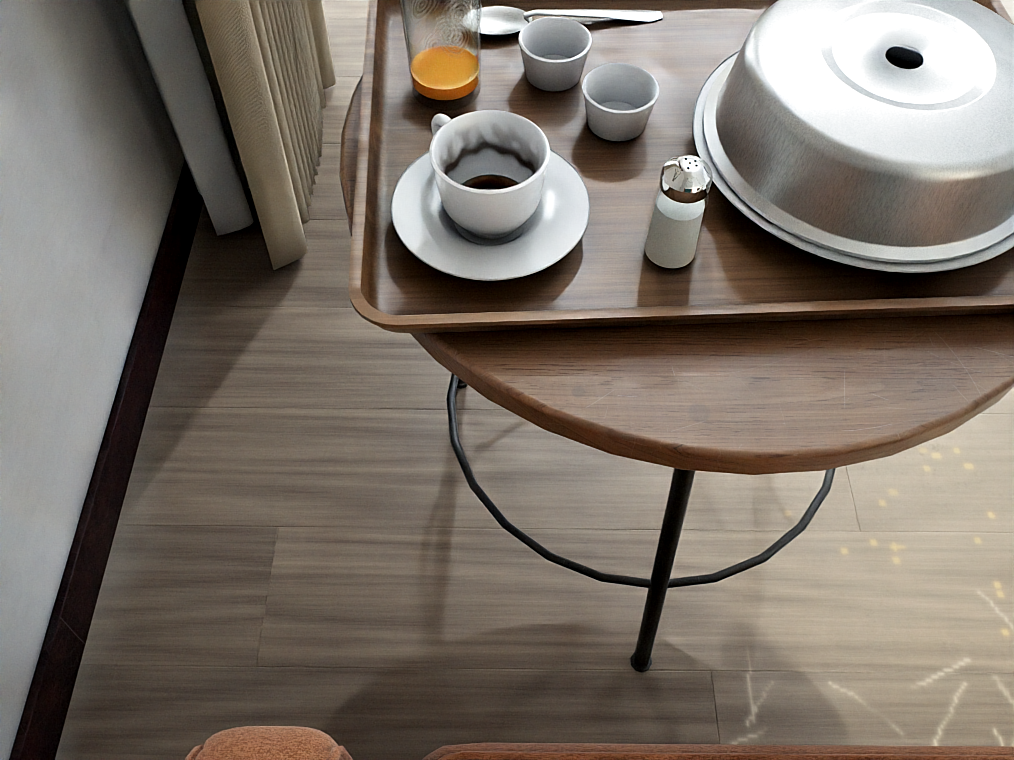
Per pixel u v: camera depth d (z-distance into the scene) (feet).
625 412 1.907
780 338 2.016
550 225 2.110
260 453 4.003
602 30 2.604
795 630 3.570
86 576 3.529
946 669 3.487
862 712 3.397
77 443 3.529
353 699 3.418
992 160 1.891
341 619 3.589
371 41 2.468
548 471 3.959
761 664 3.496
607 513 3.848
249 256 4.641
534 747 2.067
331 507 3.859
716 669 3.485
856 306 1.963
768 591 3.659
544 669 3.485
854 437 1.876
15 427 3.082
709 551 3.754
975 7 2.171
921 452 4.017
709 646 3.534
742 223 2.187
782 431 1.883
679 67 2.512
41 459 3.256
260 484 3.919
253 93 3.700
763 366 1.974
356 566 3.712
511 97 2.440
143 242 4.150
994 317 2.051
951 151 1.892
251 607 3.615
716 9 2.661
